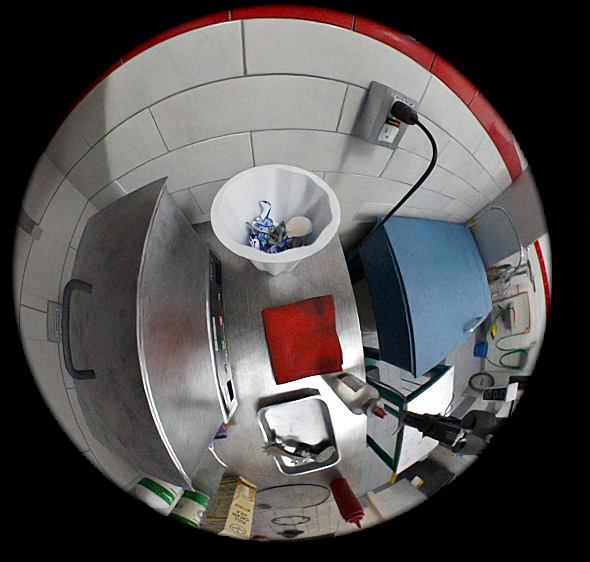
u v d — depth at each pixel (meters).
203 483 0.146
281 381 0.261
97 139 0.076
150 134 0.138
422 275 0.366
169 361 0.113
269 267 0.278
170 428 0.071
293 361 0.290
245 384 0.283
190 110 0.130
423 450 0.187
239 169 0.275
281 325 0.307
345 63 0.075
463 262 0.392
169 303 0.138
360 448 0.217
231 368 0.293
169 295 0.140
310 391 0.281
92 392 0.052
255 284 0.350
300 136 0.218
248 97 0.136
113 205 0.121
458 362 1.004
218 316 0.278
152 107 0.095
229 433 0.237
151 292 0.111
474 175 0.200
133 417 0.057
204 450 0.093
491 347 0.789
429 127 0.140
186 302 0.175
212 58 0.058
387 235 0.402
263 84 0.117
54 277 0.089
